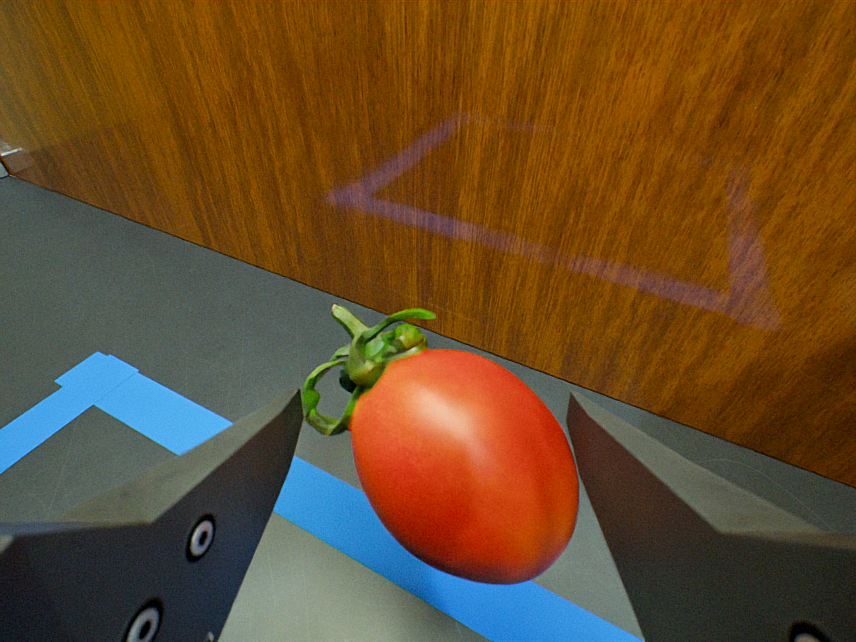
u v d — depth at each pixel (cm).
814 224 20.9
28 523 6.3
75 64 38.5
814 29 17.1
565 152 24.1
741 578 6.4
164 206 45.7
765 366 26.2
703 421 30.7
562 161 24.5
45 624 5.2
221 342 36.5
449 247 31.8
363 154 30.3
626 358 30.5
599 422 10.4
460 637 21.9
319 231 37.1
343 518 26.1
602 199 24.7
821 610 5.2
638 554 8.9
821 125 18.7
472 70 23.8
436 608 22.8
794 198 20.6
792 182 20.3
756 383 27.2
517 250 29.3
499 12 21.6
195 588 8.0
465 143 26.4
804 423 27.3
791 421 27.6
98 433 29.9
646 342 29.0
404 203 31.2
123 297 40.4
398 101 26.8
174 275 43.0
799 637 5.4
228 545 9.0
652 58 19.9
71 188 52.6
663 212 23.6
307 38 27.0
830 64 17.5
